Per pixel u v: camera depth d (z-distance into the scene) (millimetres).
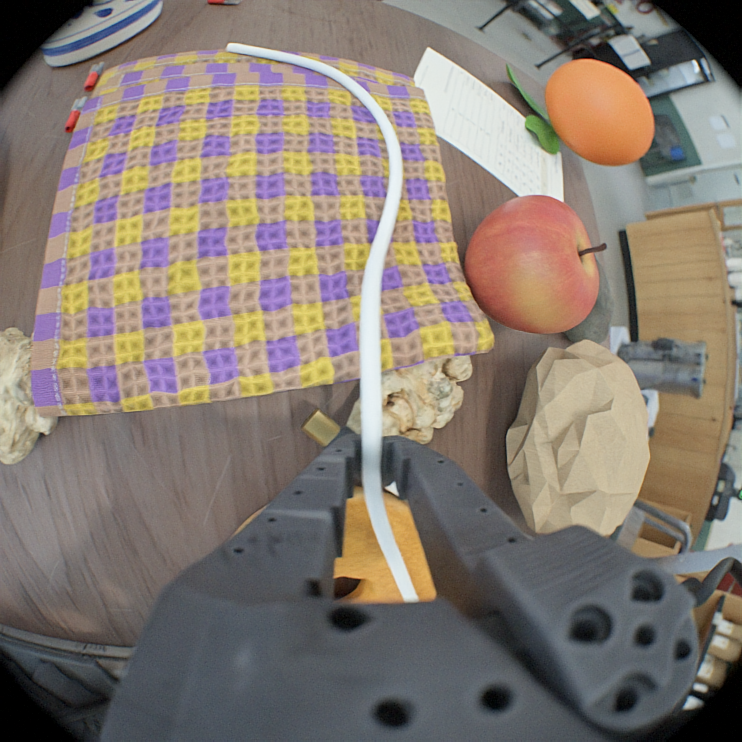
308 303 109
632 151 129
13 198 52
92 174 66
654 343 1050
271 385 101
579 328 173
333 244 111
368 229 116
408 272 120
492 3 1209
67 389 62
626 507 120
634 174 2219
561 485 122
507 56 1219
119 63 59
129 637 85
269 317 103
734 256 1623
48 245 61
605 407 113
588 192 216
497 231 108
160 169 79
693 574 733
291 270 105
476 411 160
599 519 116
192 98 77
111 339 77
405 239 123
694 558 331
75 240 68
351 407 130
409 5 876
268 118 93
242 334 99
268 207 99
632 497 116
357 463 89
